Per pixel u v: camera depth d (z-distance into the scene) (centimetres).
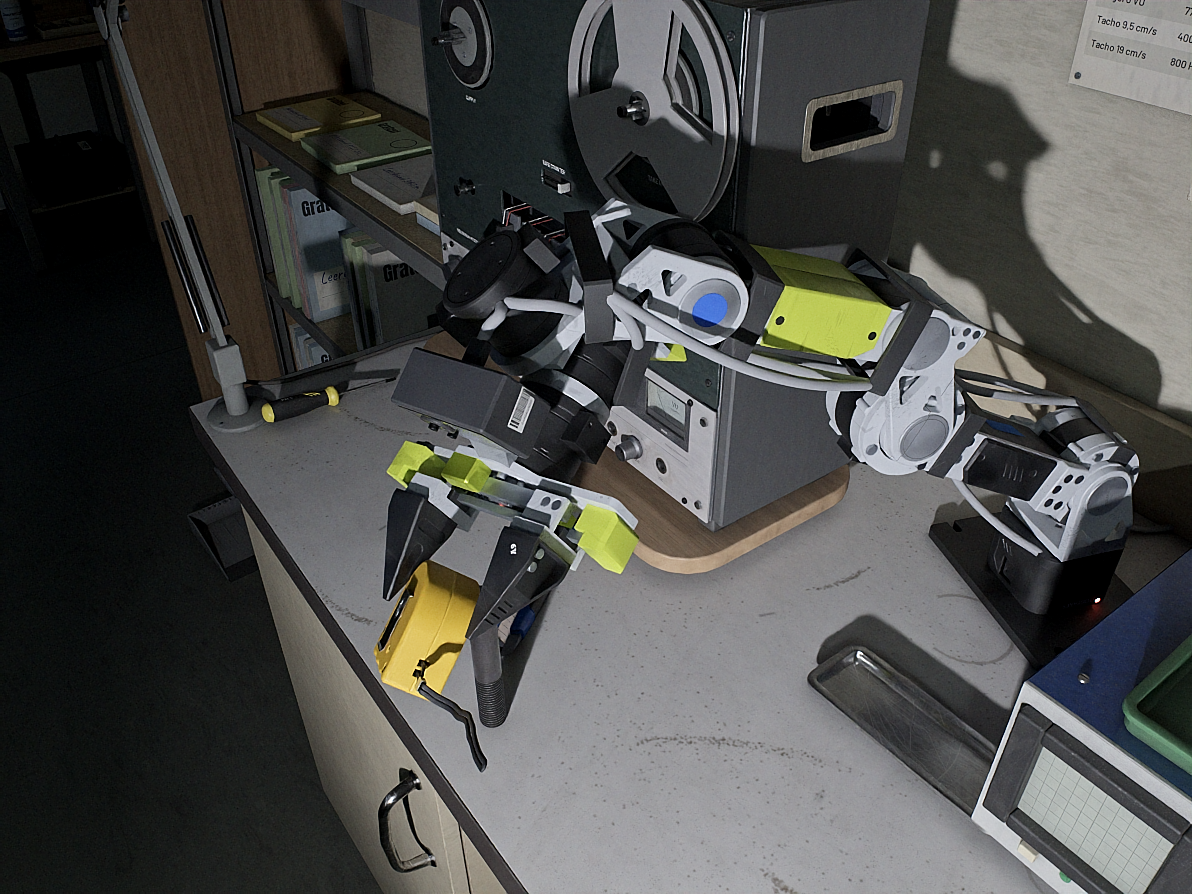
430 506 55.8
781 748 69.9
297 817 155.3
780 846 63.4
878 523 90.6
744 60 60.9
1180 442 85.4
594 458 55.3
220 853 149.8
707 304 53.3
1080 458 71.5
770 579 84.5
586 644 78.4
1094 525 74.3
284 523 91.1
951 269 102.0
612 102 70.2
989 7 87.9
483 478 55.1
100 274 325.4
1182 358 84.6
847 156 69.0
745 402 75.6
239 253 210.8
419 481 56.9
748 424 77.2
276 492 95.0
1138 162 81.7
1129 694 52.2
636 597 82.8
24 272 328.0
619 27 66.6
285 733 169.1
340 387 111.0
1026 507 80.3
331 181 160.9
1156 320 85.4
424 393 49.6
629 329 52.2
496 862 64.1
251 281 215.5
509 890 64.0
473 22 84.6
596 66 73.1
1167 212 81.2
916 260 105.3
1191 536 87.5
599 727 71.6
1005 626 78.8
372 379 112.4
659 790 67.1
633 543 51.9
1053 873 58.5
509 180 89.9
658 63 64.6
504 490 54.2
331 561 86.7
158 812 155.7
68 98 351.8
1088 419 74.2
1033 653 75.8
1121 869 53.6
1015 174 91.9
